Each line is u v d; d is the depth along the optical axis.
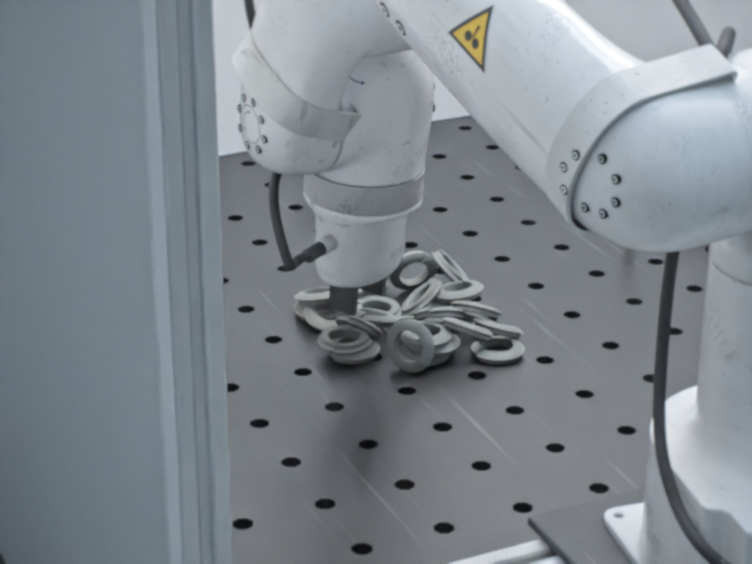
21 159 0.803
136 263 0.662
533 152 0.814
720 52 0.802
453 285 1.311
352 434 1.154
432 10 0.848
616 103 0.776
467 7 0.830
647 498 0.942
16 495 0.955
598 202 0.791
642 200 0.777
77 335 0.765
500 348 1.259
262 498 1.085
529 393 1.202
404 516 1.068
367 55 1.073
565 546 0.975
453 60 0.844
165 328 0.655
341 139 1.116
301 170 1.129
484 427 1.162
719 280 0.879
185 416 0.673
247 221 1.454
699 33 0.810
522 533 1.053
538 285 1.355
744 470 0.896
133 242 0.660
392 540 1.046
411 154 1.153
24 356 0.872
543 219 1.459
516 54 0.810
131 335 0.686
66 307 0.775
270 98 1.084
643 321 1.297
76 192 0.724
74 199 0.729
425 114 1.148
